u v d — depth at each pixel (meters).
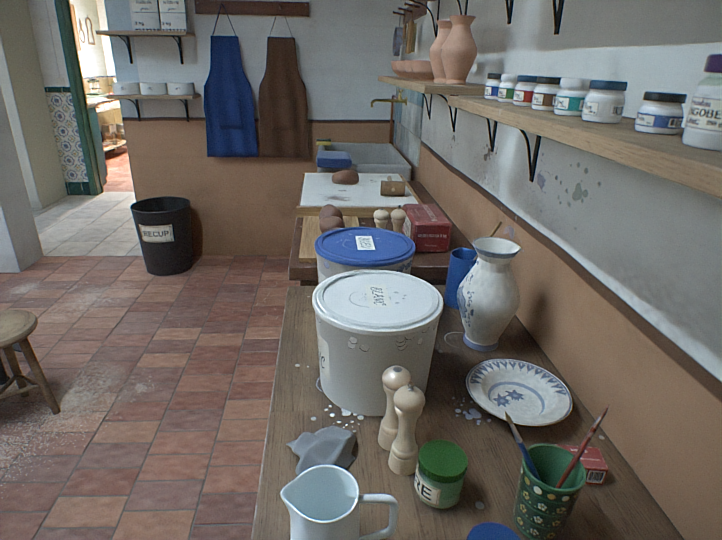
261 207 3.285
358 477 0.694
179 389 2.007
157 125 3.000
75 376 2.060
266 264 3.281
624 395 0.743
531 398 0.863
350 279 0.902
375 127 3.113
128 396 1.952
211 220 3.296
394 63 1.940
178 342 2.343
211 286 2.937
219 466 1.632
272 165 3.167
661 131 0.512
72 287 2.865
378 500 0.537
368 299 0.820
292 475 0.694
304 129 3.008
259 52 2.867
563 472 0.617
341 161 2.278
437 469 0.624
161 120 2.989
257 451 1.700
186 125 3.015
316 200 1.788
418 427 0.795
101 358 2.193
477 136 1.458
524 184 1.120
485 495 0.669
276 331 2.470
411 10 2.387
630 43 0.718
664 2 0.640
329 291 0.852
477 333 0.996
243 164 3.149
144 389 1.998
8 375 2.044
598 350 0.817
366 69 2.956
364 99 3.032
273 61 2.846
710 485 0.566
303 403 0.844
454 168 1.718
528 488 0.579
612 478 0.699
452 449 0.658
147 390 1.993
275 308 2.699
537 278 1.055
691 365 0.602
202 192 3.208
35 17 4.099
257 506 0.642
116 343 2.314
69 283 2.915
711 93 0.403
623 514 0.640
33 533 1.354
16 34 3.906
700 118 0.415
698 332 0.591
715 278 0.564
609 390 0.783
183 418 1.844
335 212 1.599
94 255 3.344
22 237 3.058
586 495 0.670
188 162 3.115
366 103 3.044
